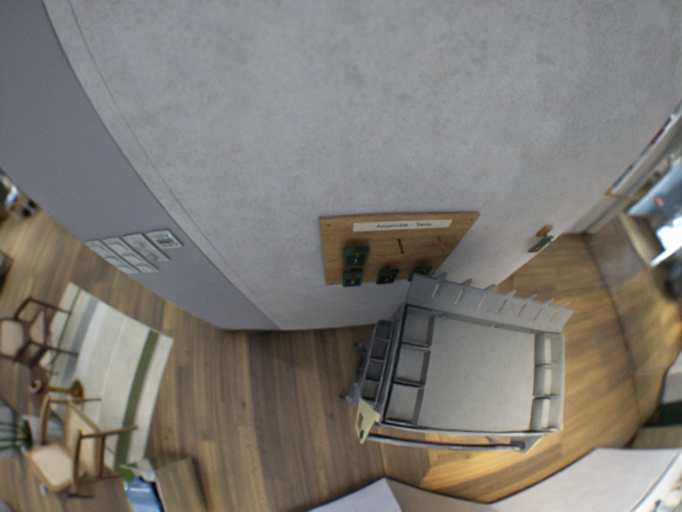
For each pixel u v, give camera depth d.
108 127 0.247
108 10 0.103
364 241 0.632
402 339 0.630
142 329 1.535
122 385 1.278
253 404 1.352
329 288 0.947
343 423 1.317
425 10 0.185
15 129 0.141
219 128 0.313
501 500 0.936
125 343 1.456
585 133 0.316
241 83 0.258
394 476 1.126
